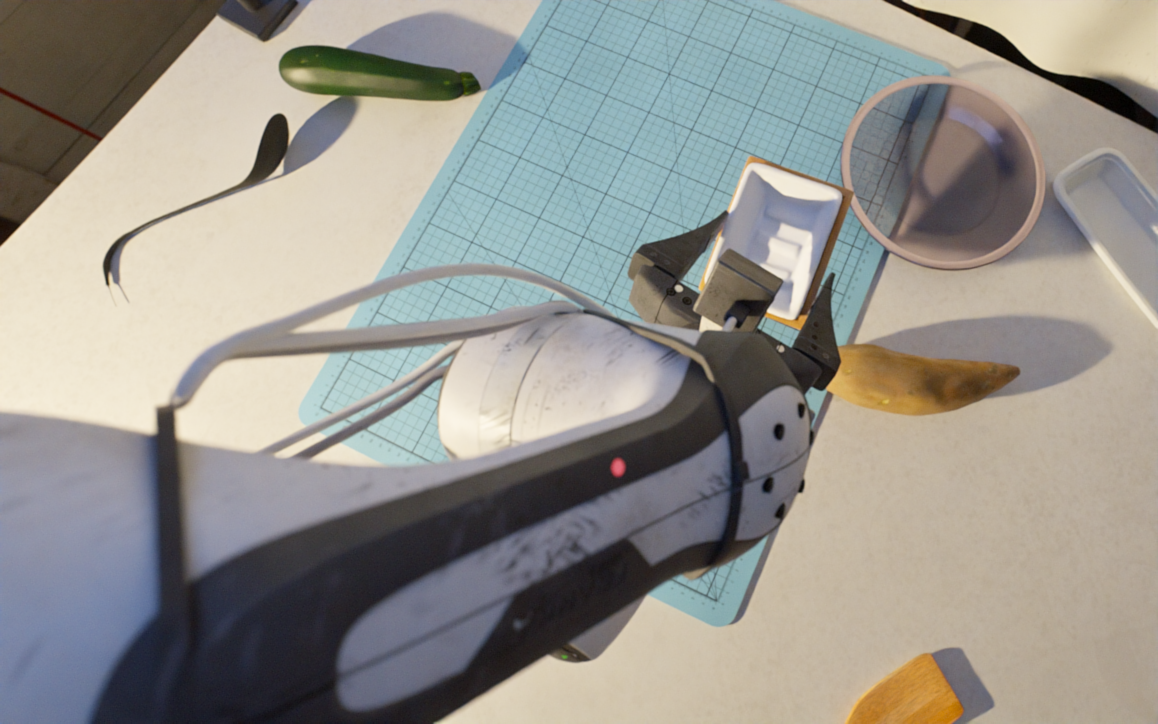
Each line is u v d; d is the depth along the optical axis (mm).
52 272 692
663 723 585
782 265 606
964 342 675
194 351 671
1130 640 603
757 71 752
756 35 765
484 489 185
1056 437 651
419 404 655
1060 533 627
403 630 164
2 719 126
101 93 1250
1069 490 638
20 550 134
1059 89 751
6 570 131
